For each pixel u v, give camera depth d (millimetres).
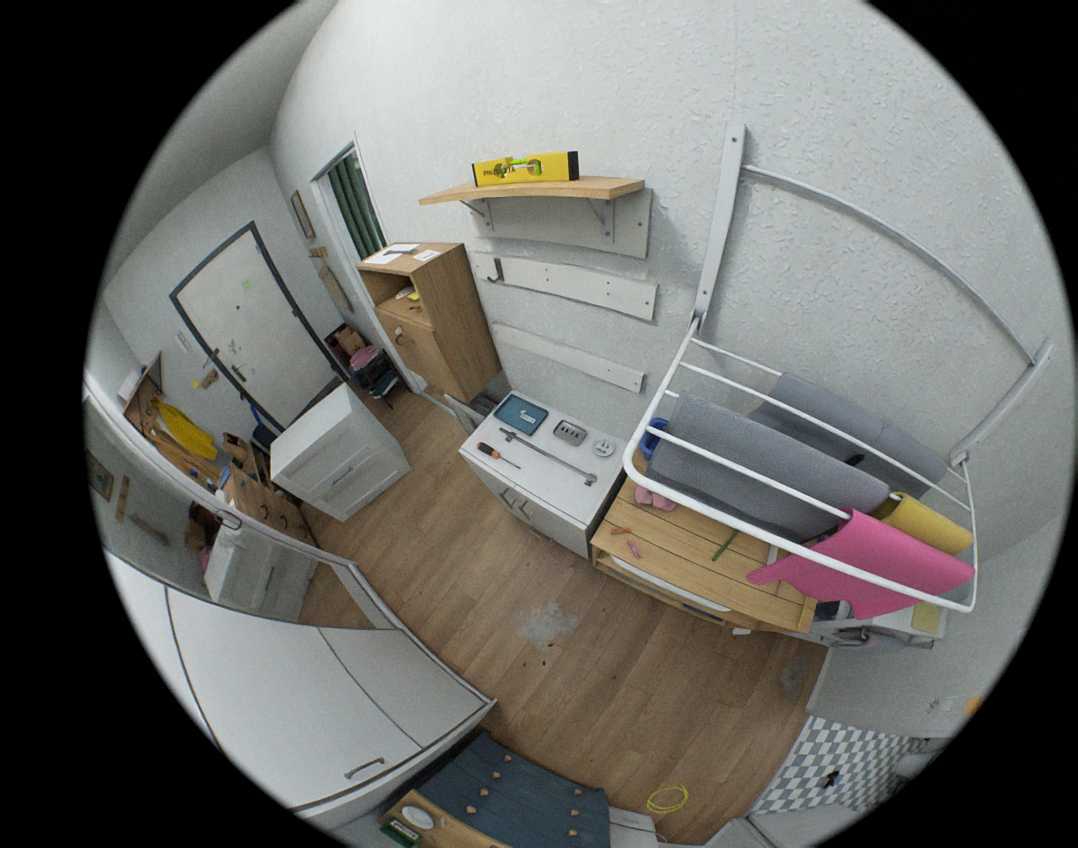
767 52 123
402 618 1273
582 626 1304
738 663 1062
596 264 588
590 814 372
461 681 1011
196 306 798
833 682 717
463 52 257
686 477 493
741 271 431
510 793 418
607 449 1038
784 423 448
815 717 661
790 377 405
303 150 644
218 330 1094
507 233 615
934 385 284
